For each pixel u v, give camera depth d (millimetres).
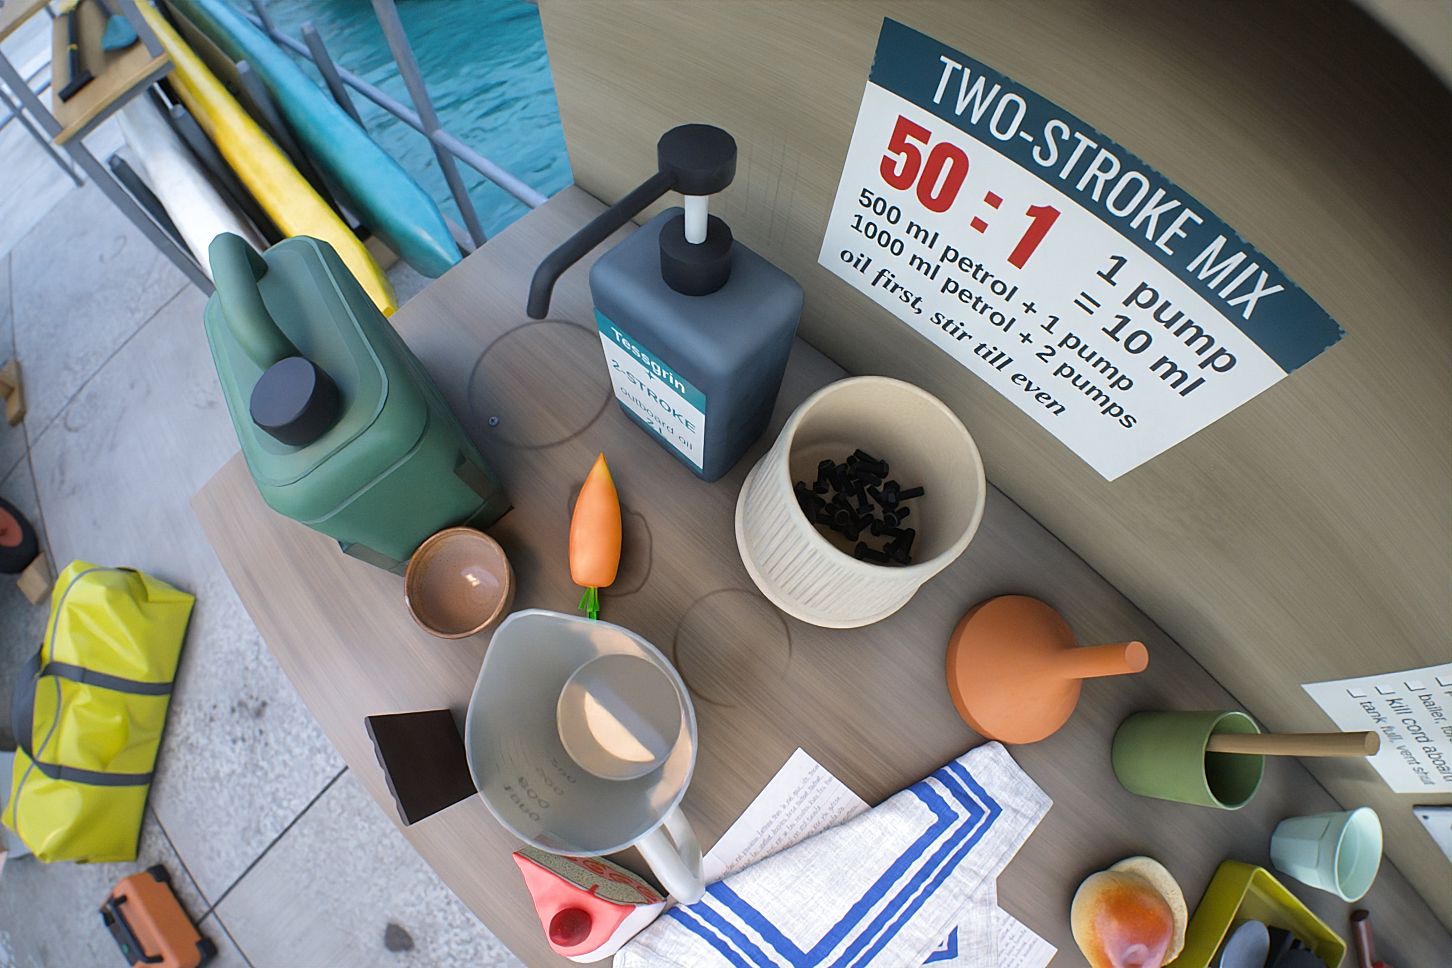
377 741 277
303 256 319
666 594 437
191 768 1026
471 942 942
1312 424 221
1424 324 144
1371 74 109
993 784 378
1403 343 157
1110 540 414
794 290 315
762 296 309
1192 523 334
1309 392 213
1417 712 231
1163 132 196
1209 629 381
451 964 916
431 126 1138
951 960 322
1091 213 253
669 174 231
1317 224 165
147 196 914
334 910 937
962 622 424
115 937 699
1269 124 156
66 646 825
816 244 430
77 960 724
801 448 452
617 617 428
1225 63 154
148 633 1003
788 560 353
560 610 428
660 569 445
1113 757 381
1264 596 314
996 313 351
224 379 284
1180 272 235
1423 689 220
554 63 472
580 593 435
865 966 322
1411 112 104
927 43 247
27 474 1308
